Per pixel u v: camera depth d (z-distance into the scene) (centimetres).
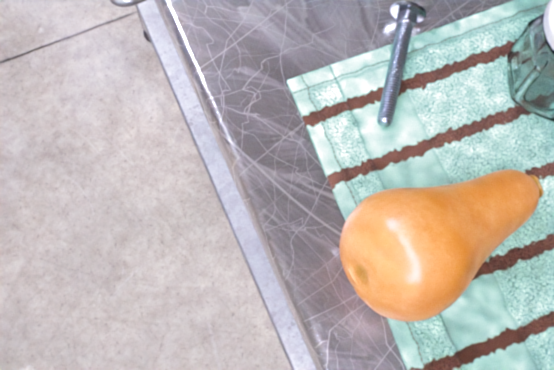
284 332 105.9
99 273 130.0
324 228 42.6
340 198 42.7
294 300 41.6
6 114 138.4
